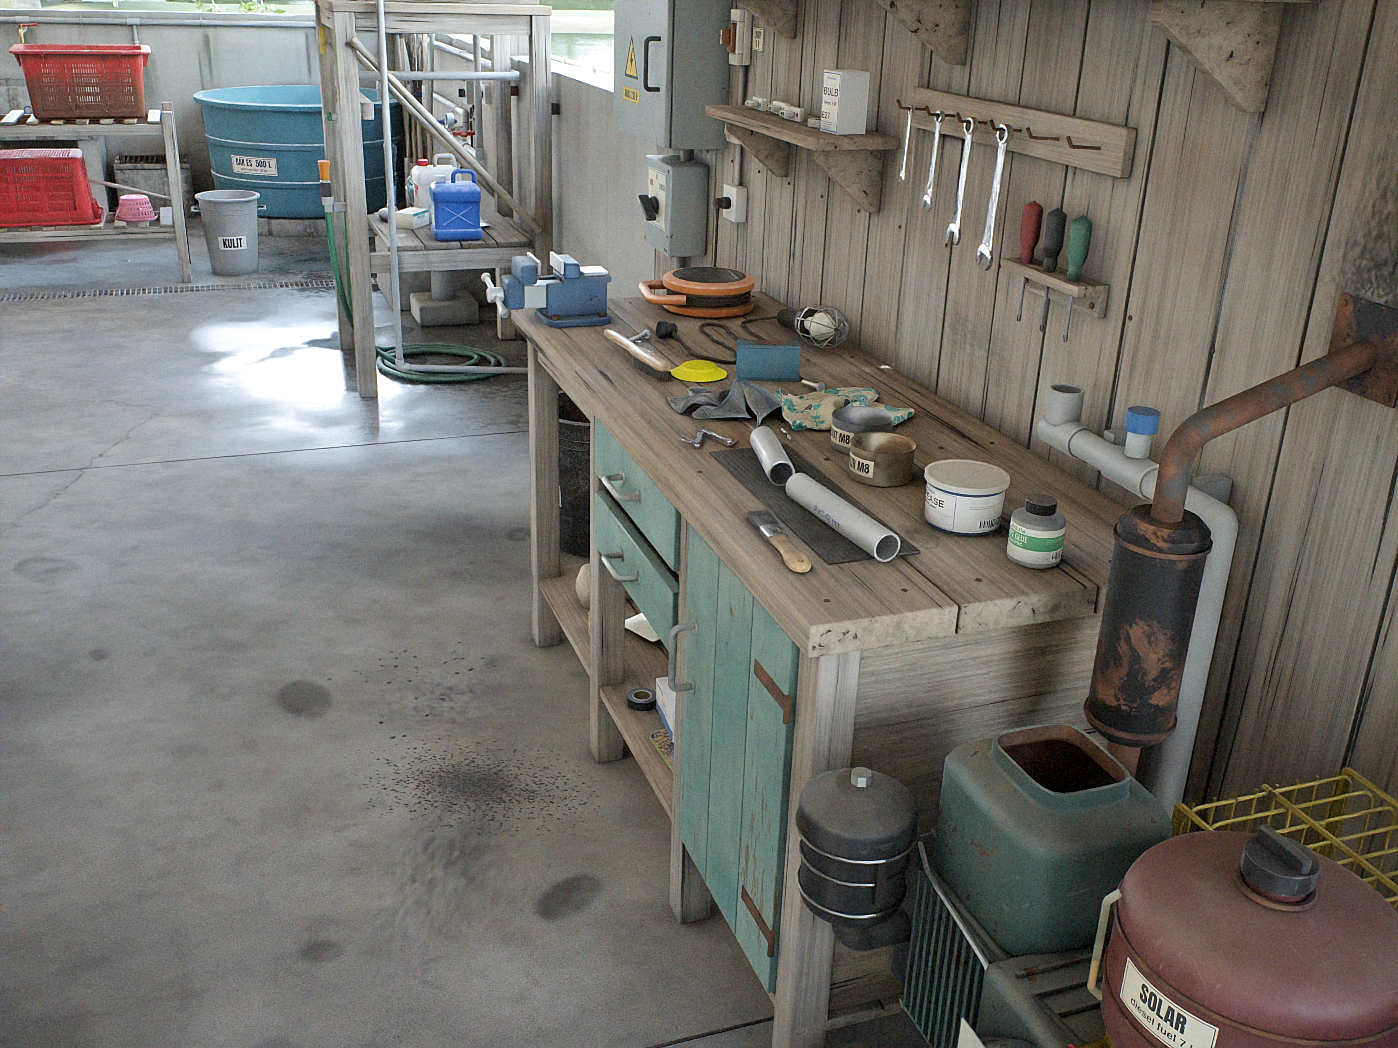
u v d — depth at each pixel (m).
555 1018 2.157
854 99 2.535
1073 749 1.574
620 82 3.608
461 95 6.356
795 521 1.893
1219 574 1.725
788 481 1.955
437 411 4.986
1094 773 1.552
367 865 2.502
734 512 1.927
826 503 1.870
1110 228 1.973
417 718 2.987
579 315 2.893
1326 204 1.587
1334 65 1.554
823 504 1.873
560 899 2.429
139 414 4.848
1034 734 1.511
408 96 4.730
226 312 6.231
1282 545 1.711
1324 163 1.583
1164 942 1.122
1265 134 1.666
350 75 4.659
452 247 5.062
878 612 1.643
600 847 2.575
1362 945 1.103
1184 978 1.099
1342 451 1.603
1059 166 2.075
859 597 1.681
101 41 8.251
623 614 2.723
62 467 4.337
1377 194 1.517
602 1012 2.172
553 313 2.868
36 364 5.376
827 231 2.879
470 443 4.672
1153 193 1.874
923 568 1.769
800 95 2.937
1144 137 1.882
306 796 2.699
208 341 5.767
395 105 7.995
